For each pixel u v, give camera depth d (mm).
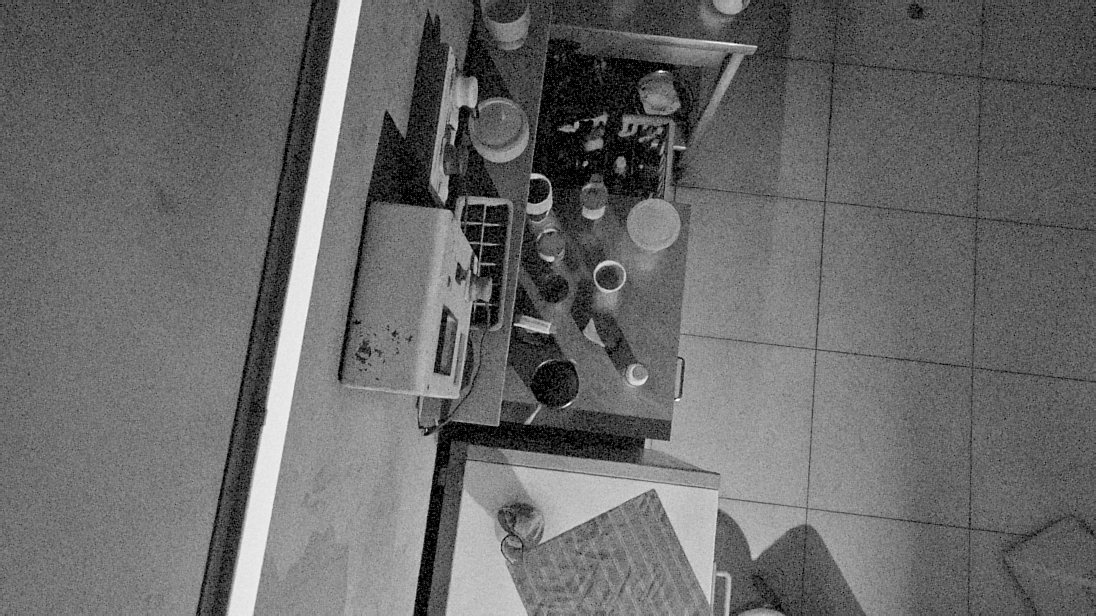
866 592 2195
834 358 2311
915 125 2440
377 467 988
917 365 2308
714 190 2403
